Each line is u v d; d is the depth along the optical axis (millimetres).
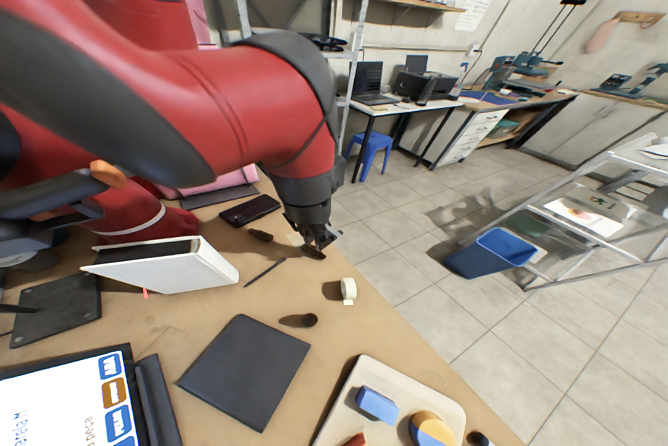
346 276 438
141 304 367
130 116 88
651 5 1890
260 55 126
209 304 376
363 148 1577
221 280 373
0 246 202
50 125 89
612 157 743
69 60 71
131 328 340
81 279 380
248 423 262
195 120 104
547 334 1096
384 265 1325
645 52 2021
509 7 1663
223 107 111
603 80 2284
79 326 336
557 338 1085
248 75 118
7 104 83
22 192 193
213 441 260
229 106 113
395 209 1727
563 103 2592
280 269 438
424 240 1505
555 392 919
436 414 279
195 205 545
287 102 138
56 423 211
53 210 223
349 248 1401
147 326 344
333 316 378
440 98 1623
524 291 1265
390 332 366
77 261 416
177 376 301
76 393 237
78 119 84
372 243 1447
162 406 272
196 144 111
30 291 358
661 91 2056
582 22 2207
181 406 280
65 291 363
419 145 2182
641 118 1927
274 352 318
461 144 1986
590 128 2192
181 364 312
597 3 2084
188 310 366
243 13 807
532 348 1041
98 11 189
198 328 348
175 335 338
